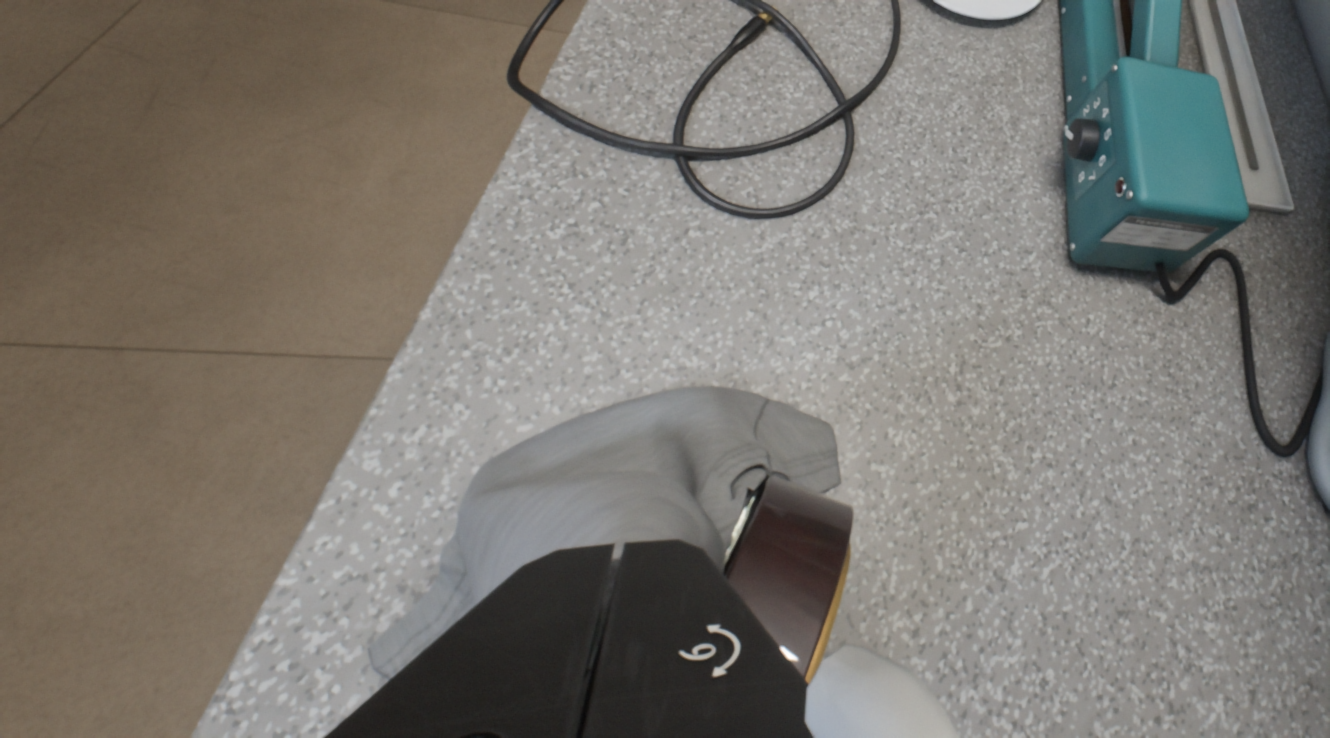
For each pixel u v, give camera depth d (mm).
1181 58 708
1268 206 615
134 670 754
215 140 1059
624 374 370
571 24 1392
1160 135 471
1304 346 552
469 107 1226
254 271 986
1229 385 505
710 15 523
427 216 1105
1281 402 514
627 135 446
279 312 971
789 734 101
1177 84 509
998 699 349
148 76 1074
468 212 1130
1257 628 415
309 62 1171
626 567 134
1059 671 366
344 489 306
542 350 362
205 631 787
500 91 1262
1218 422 485
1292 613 428
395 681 101
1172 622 400
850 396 405
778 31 538
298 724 265
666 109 466
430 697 99
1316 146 707
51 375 856
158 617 781
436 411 332
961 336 451
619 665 109
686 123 465
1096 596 393
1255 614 419
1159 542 423
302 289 995
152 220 977
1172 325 517
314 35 1199
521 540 230
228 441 880
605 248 402
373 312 1010
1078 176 523
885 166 504
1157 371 490
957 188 516
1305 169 680
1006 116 575
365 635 284
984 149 546
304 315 979
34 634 744
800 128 496
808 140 493
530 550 215
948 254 482
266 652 272
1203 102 508
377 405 326
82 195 964
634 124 452
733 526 295
